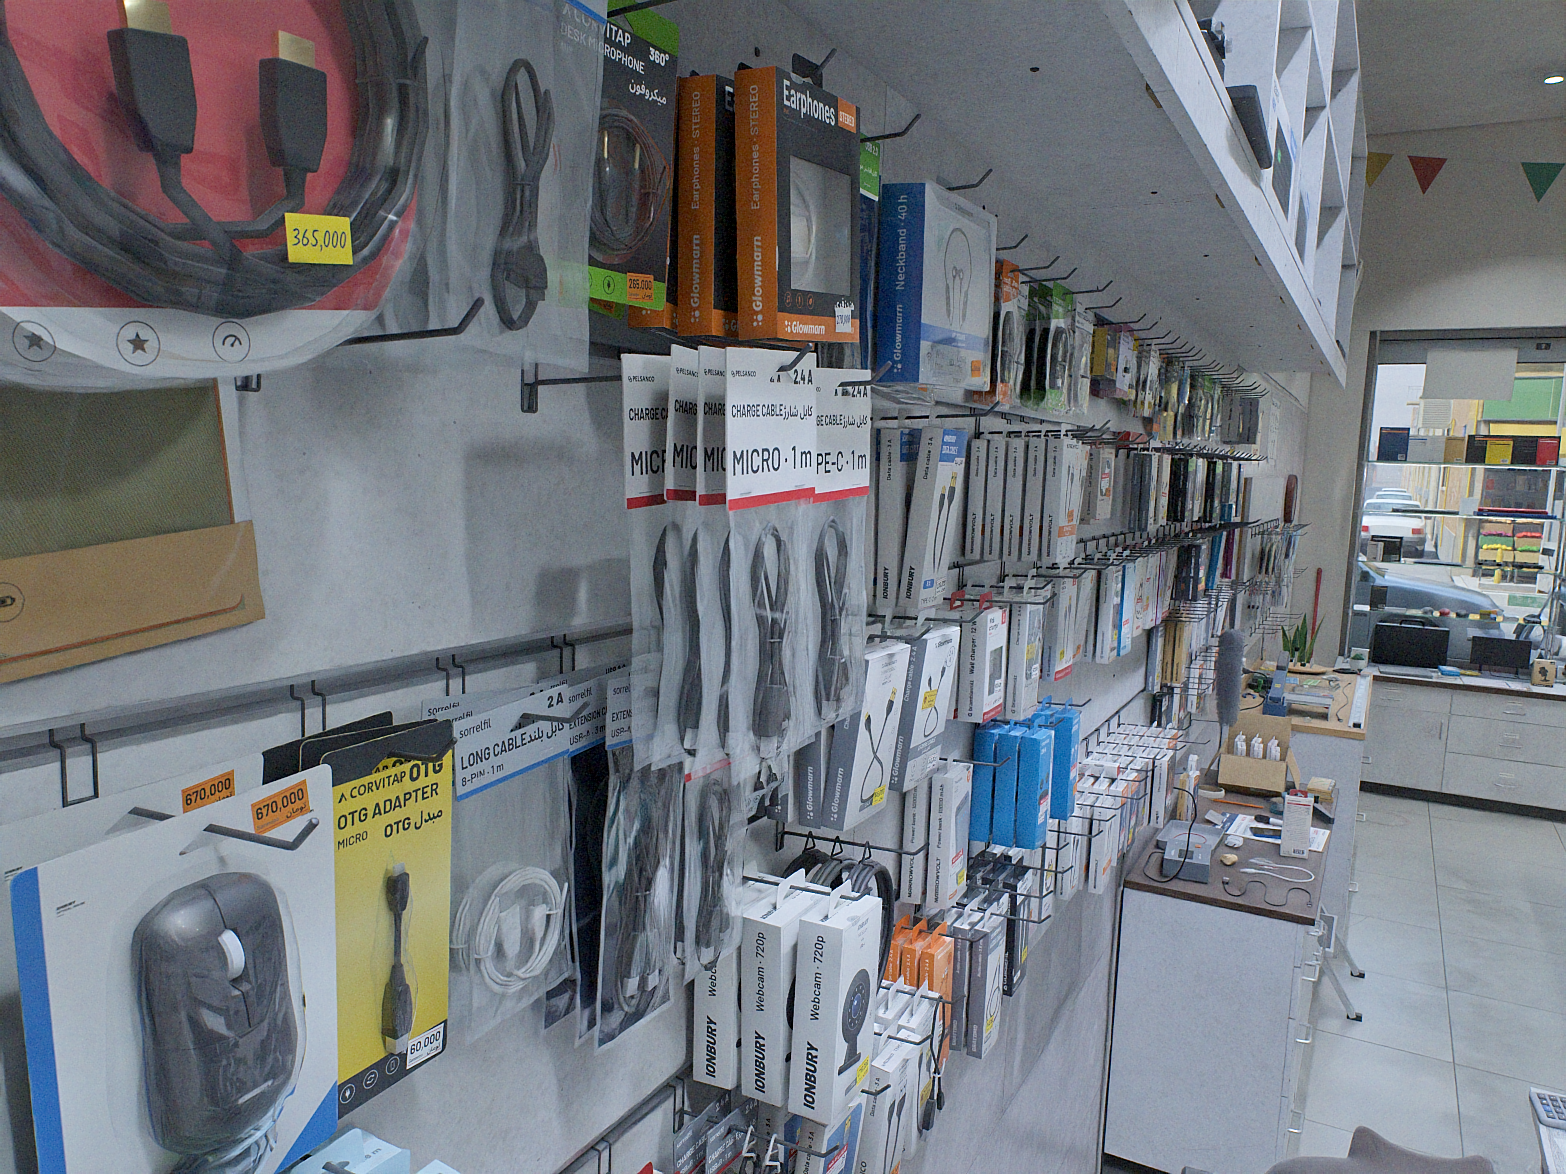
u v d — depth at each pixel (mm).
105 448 470
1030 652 1418
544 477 733
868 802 1006
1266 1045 2698
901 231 934
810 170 766
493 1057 741
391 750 561
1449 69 5582
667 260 711
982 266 1057
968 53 1043
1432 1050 3644
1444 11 4895
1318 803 3538
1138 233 1808
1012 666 1409
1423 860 5464
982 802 1560
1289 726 3754
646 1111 912
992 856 1648
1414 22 5024
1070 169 1435
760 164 673
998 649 1308
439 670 673
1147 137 1286
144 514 487
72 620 462
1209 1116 2779
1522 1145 3138
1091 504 1821
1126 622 2021
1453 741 6333
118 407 473
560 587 758
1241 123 1285
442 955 615
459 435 664
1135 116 1211
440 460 652
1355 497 6976
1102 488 1832
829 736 984
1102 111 1198
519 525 717
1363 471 6696
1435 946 4459
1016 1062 2074
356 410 597
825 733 975
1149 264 2075
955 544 1440
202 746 536
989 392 1413
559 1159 815
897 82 1129
